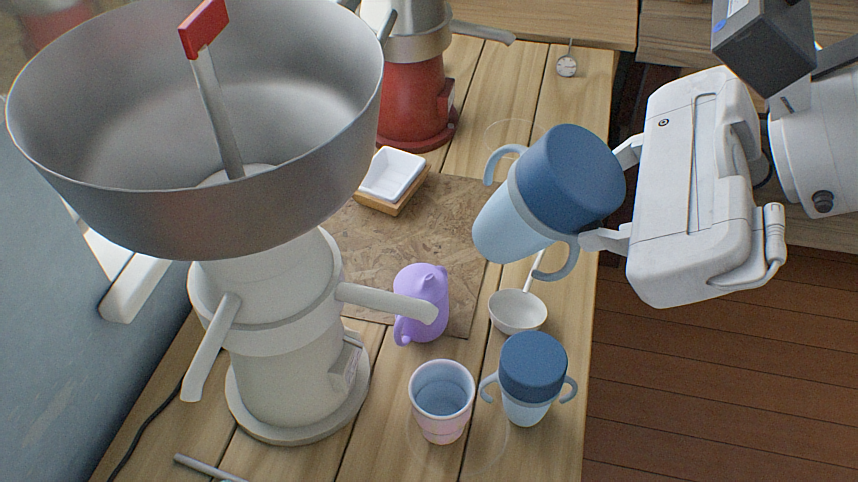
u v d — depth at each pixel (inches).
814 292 78.25
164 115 25.20
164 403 32.97
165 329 36.55
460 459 31.31
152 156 24.34
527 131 48.78
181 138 25.19
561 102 51.33
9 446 26.48
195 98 25.82
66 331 28.69
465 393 31.64
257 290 24.72
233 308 24.51
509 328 34.49
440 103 45.81
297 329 26.08
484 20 60.18
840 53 15.22
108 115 23.82
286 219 19.03
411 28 40.62
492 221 20.64
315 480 30.53
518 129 48.95
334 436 32.04
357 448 31.62
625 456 64.09
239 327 25.46
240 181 16.86
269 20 24.91
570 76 53.85
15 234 25.03
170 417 32.71
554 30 58.96
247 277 24.17
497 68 54.66
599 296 77.76
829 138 14.66
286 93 26.13
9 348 25.65
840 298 77.63
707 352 72.39
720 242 15.20
